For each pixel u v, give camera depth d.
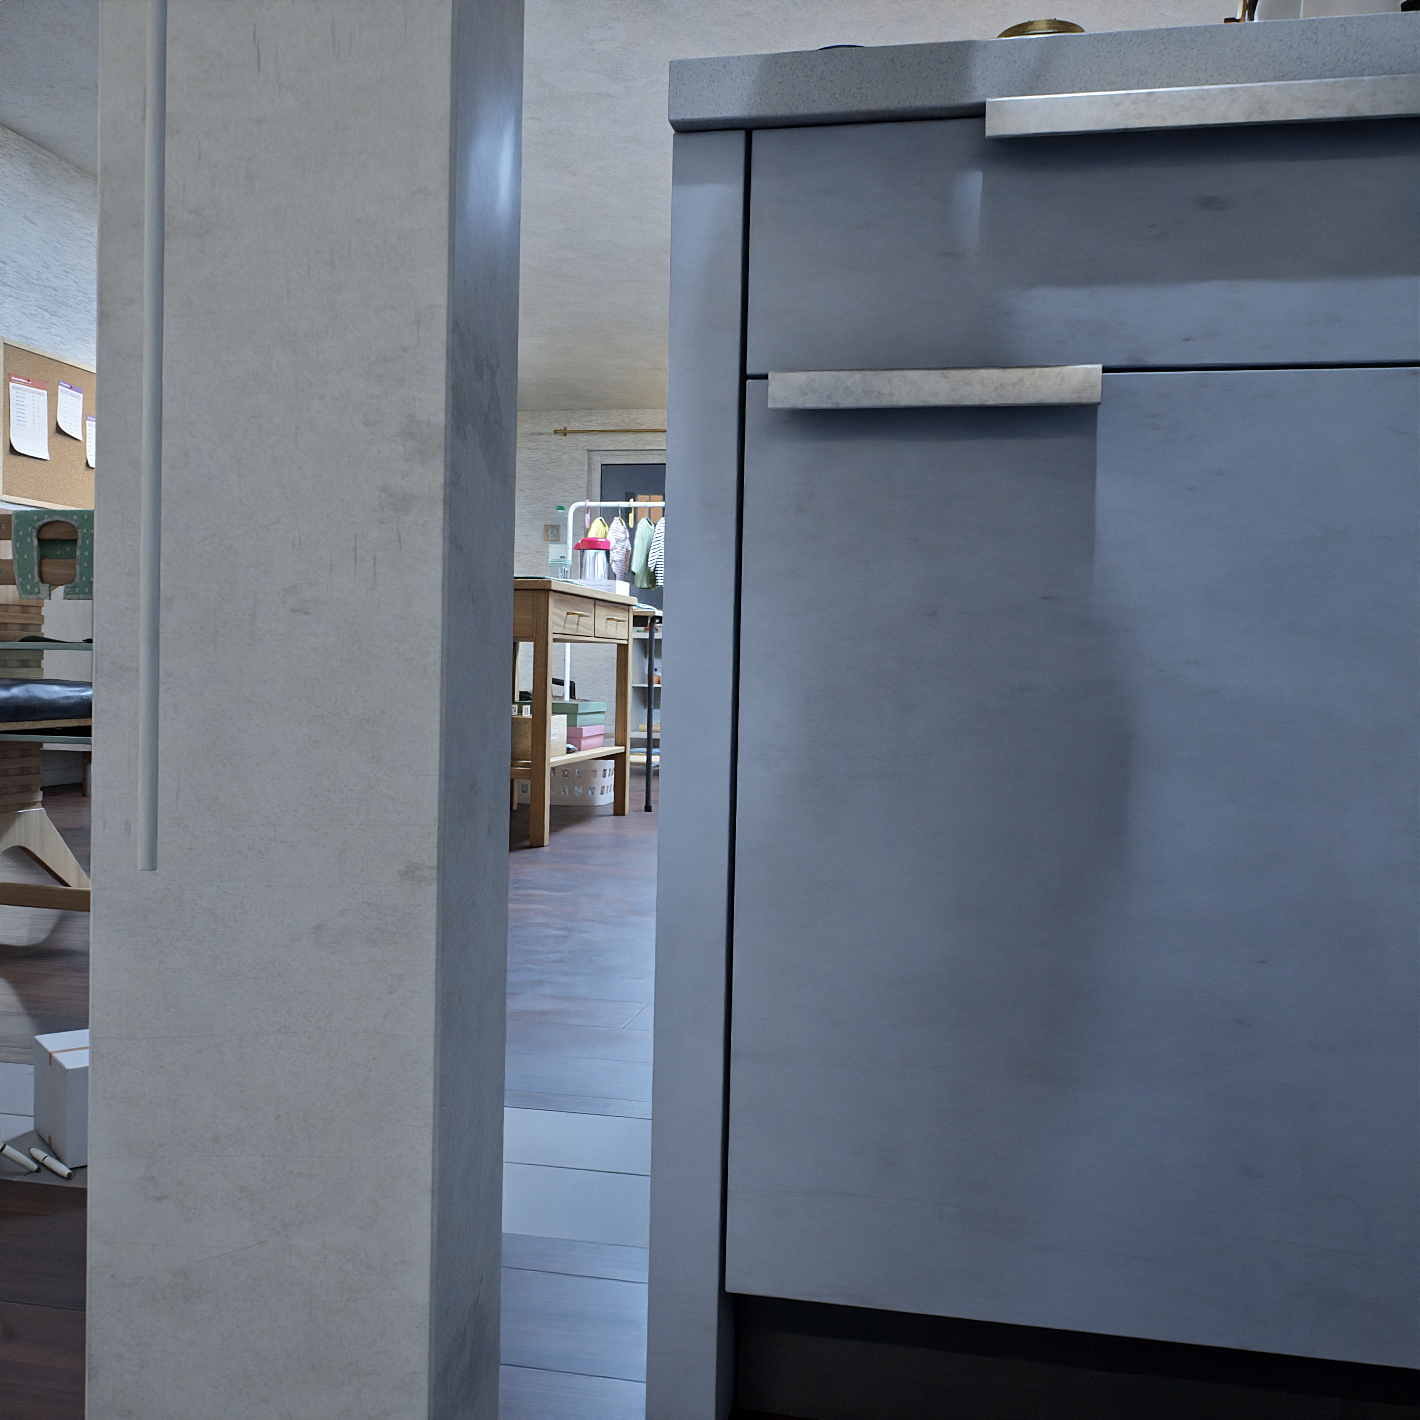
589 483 10.702
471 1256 0.438
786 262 0.898
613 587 4.732
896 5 4.063
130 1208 0.394
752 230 0.902
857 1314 0.970
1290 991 0.848
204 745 0.389
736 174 0.903
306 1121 0.391
